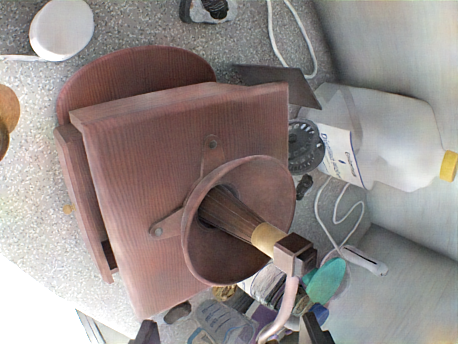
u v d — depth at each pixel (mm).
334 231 751
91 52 309
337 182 688
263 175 284
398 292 726
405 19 393
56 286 356
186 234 219
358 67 546
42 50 200
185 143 250
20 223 309
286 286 227
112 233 234
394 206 770
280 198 294
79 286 378
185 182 261
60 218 340
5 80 260
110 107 294
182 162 253
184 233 219
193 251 263
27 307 1190
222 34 402
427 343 579
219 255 286
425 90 459
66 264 359
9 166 287
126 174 226
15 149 287
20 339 1186
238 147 285
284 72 359
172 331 510
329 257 781
